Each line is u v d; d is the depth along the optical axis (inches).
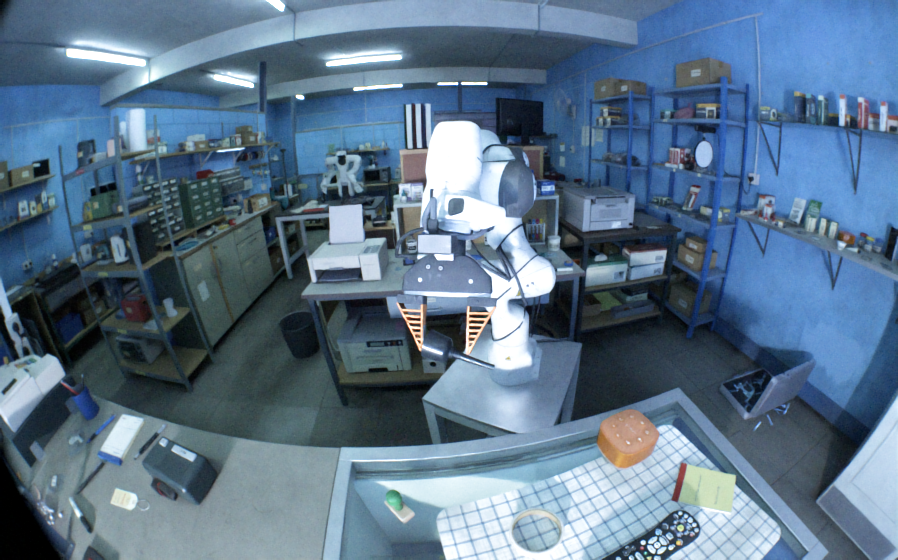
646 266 89.80
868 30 29.71
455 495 21.14
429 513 21.49
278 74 164.39
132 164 51.35
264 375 67.86
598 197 81.84
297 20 87.35
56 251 40.62
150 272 58.75
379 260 61.02
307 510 13.75
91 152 36.22
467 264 16.73
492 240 35.28
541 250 78.33
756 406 50.07
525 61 203.73
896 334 30.19
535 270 32.87
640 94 114.92
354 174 155.24
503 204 20.51
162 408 43.39
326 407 62.00
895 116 26.90
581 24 110.70
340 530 13.02
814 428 42.99
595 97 138.99
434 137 18.05
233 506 11.62
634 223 92.21
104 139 70.46
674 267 105.50
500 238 34.62
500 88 325.97
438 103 316.71
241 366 68.89
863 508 15.80
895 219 32.52
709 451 19.95
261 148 138.22
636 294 98.36
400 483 19.49
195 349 64.30
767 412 53.02
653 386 70.08
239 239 94.74
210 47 79.31
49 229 36.65
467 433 59.36
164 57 72.36
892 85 28.28
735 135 77.61
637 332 93.78
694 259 86.94
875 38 28.73
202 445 15.35
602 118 137.69
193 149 76.05
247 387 61.85
